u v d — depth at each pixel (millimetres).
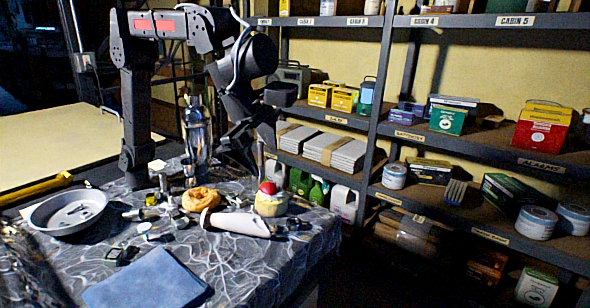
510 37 1390
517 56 1392
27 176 841
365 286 1595
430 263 1585
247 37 465
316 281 697
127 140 739
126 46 604
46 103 4449
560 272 1475
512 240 1217
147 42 646
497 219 1328
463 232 1761
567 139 1255
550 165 1075
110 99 3991
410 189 1567
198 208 690
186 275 520
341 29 1926
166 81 2067
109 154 973
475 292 1415
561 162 1059
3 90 6258
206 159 851
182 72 3254
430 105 1493
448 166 1554
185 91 3247
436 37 1588
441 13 1247
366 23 1373
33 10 5008
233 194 750
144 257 564
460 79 1566
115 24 592
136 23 577
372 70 1863
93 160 933
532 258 1566
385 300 1515
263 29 2144
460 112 1272
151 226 607
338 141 1914
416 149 1814
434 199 1479
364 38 1843
